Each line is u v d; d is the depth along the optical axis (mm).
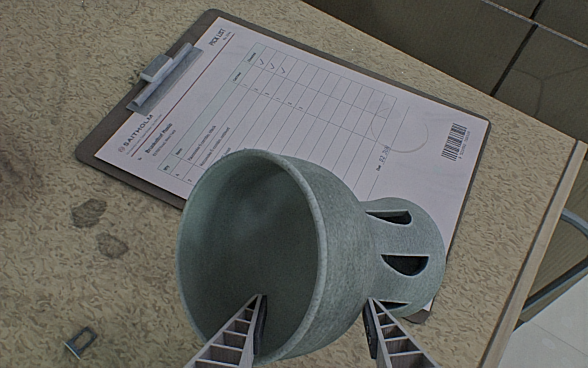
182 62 484
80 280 363
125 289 363
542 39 677
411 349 164
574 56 668
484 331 371
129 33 507
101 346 340
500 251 409
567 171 461
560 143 480
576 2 740
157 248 382
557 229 842
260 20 537
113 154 418
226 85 475
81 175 411
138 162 416
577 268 728
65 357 334
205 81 476
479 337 368
